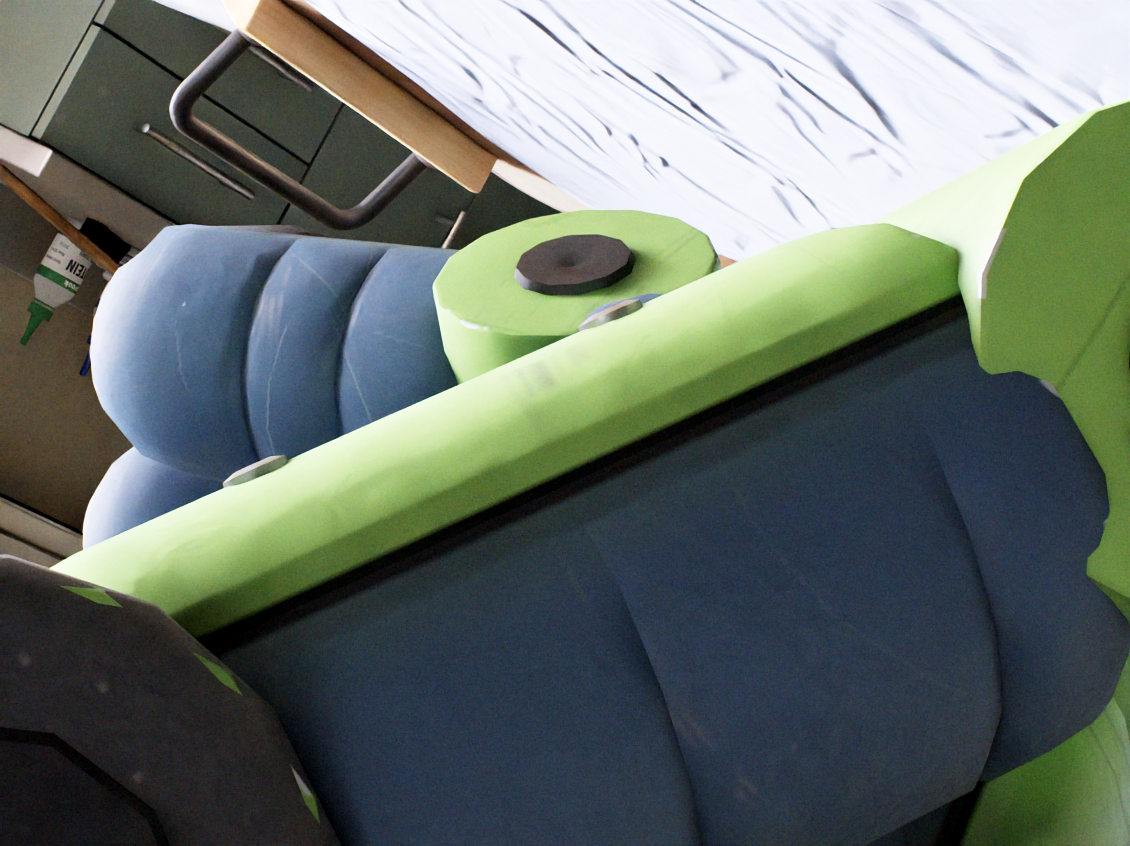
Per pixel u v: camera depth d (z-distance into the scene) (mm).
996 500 83
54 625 75
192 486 165
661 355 85
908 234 89
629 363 85
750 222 1035
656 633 80
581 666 80
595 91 944
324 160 3604
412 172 1221
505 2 877
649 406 84
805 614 81
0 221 4012
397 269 148
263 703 77
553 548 81
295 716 78
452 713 79
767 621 81
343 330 147
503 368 89
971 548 83
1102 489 84
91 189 3328
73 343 4208
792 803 83
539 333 138
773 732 81
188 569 81
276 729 77
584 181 1152
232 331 150
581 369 86
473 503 82
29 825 74
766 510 82
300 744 78
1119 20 563
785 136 849
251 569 81
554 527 81
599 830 80
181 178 3457
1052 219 86
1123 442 85
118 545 84
